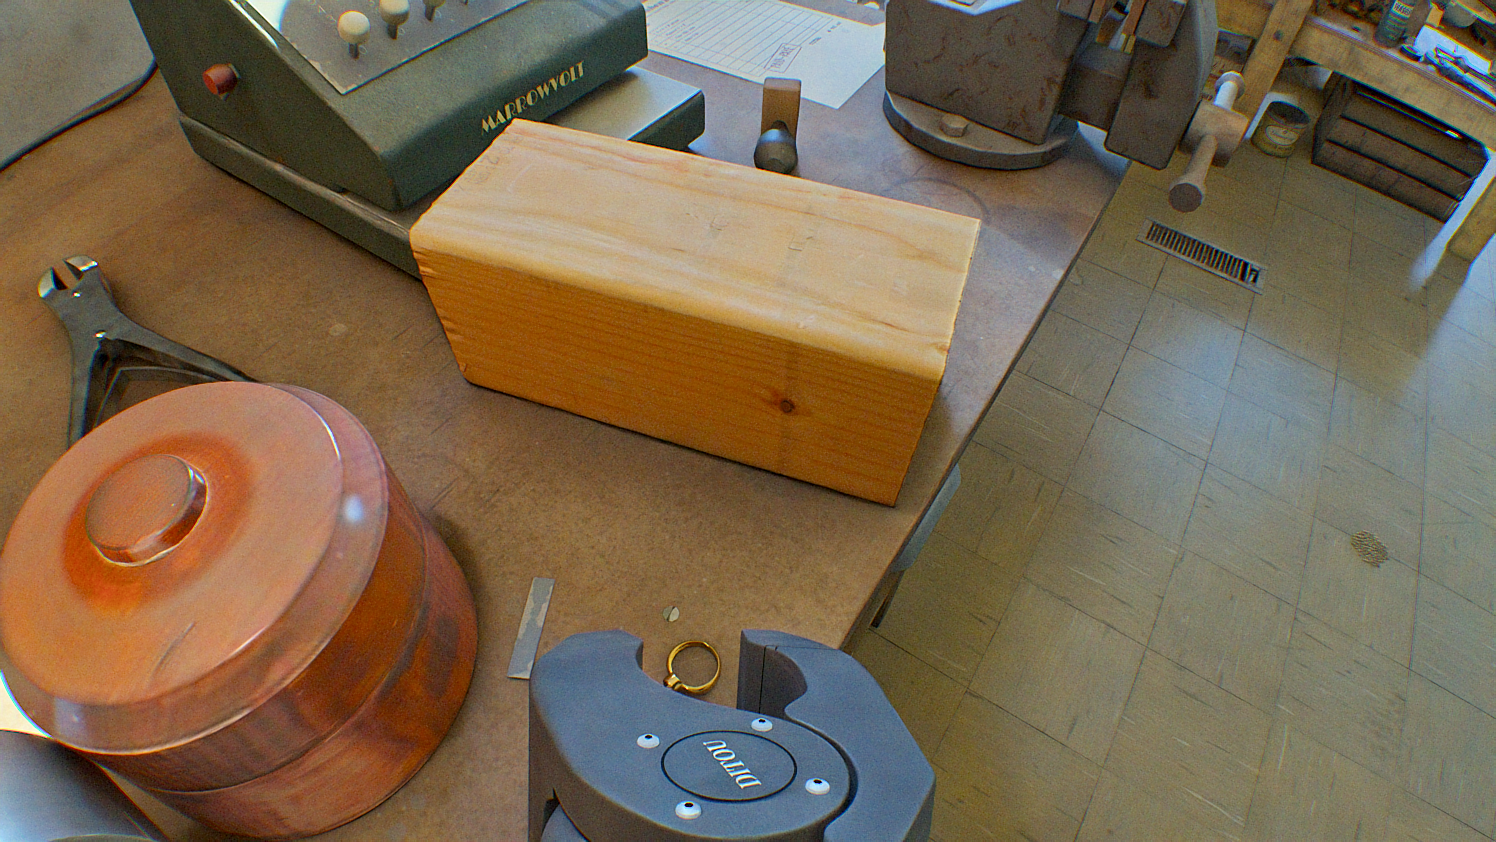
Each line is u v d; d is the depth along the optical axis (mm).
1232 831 1020
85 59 496
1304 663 1180
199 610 174
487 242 274
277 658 176
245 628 174
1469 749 1080
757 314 256
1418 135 1912
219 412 211
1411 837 1001
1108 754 1090
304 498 196
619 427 337
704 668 272
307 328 369
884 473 295
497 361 323
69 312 347
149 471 186
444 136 352
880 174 464
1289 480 1410
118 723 162
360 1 343
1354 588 1267
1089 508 1356
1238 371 1584
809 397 274
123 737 163
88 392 318
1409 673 1167
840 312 257
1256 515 1357
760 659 197
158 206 431
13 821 132
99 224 421
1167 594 1254
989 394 357
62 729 163
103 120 499
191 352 332
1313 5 1891
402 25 349
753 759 130
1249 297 1739
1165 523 1341
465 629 261
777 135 417
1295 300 1743
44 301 354
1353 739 1100
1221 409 1515
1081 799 1050
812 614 286
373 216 368
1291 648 1196
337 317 374
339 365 355
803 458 305
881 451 285
